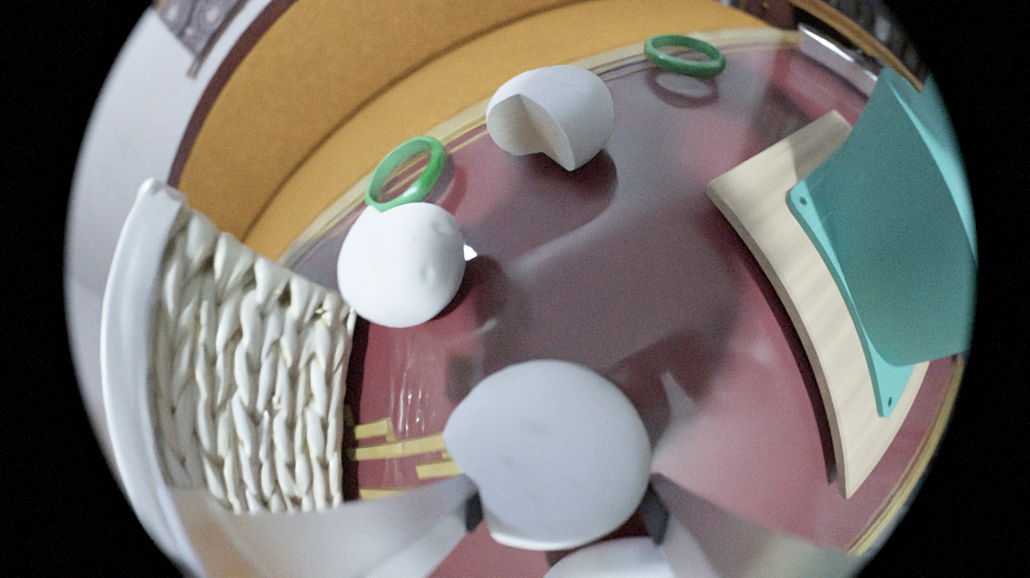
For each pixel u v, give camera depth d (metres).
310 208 0.569
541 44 0.502
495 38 0.606
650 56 0.140
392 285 0.095
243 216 0.757
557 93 0.098
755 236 0.080
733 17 0.382
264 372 0.077
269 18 0.265
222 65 0.266
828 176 0.062
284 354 0.091
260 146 0.592
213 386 0.050
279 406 0.081
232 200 0.664
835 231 0.057
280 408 0.081
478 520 0.051
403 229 0.097
